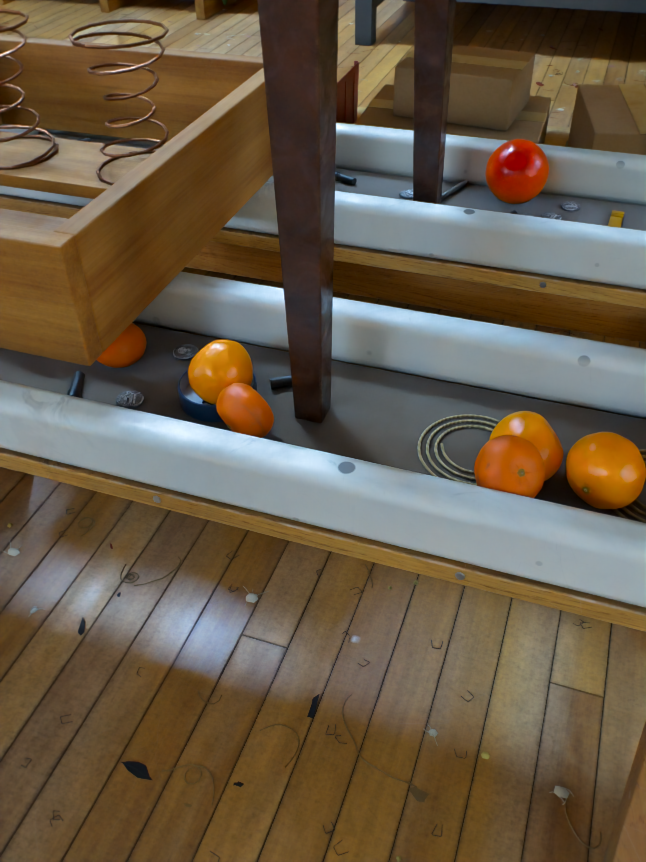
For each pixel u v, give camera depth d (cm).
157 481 66.1
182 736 87.1
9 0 337.3
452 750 85.2
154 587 102.5
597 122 143.5
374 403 74.4
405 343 75.6
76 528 110.5
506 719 87.7
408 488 58.3
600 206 104.0
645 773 68.1
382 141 110.7
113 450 65.5
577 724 87.1
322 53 51.8
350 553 63.4
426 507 57.6
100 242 68.0
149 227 75.0
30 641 96.7
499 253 91.8
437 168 97.4
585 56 265.1
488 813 80.1
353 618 98.2
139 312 76.4
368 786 82.5
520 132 146.7
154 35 295.3
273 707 89.4
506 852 77.3
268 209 98.4
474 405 73.8
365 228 95.5
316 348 66.8
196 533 109.3
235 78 100.1
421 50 88.0
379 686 91.1
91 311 68.8
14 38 108.0
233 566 104.8
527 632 96.1
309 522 63.0
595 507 62.3
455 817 79.9
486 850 77.5
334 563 104.8
